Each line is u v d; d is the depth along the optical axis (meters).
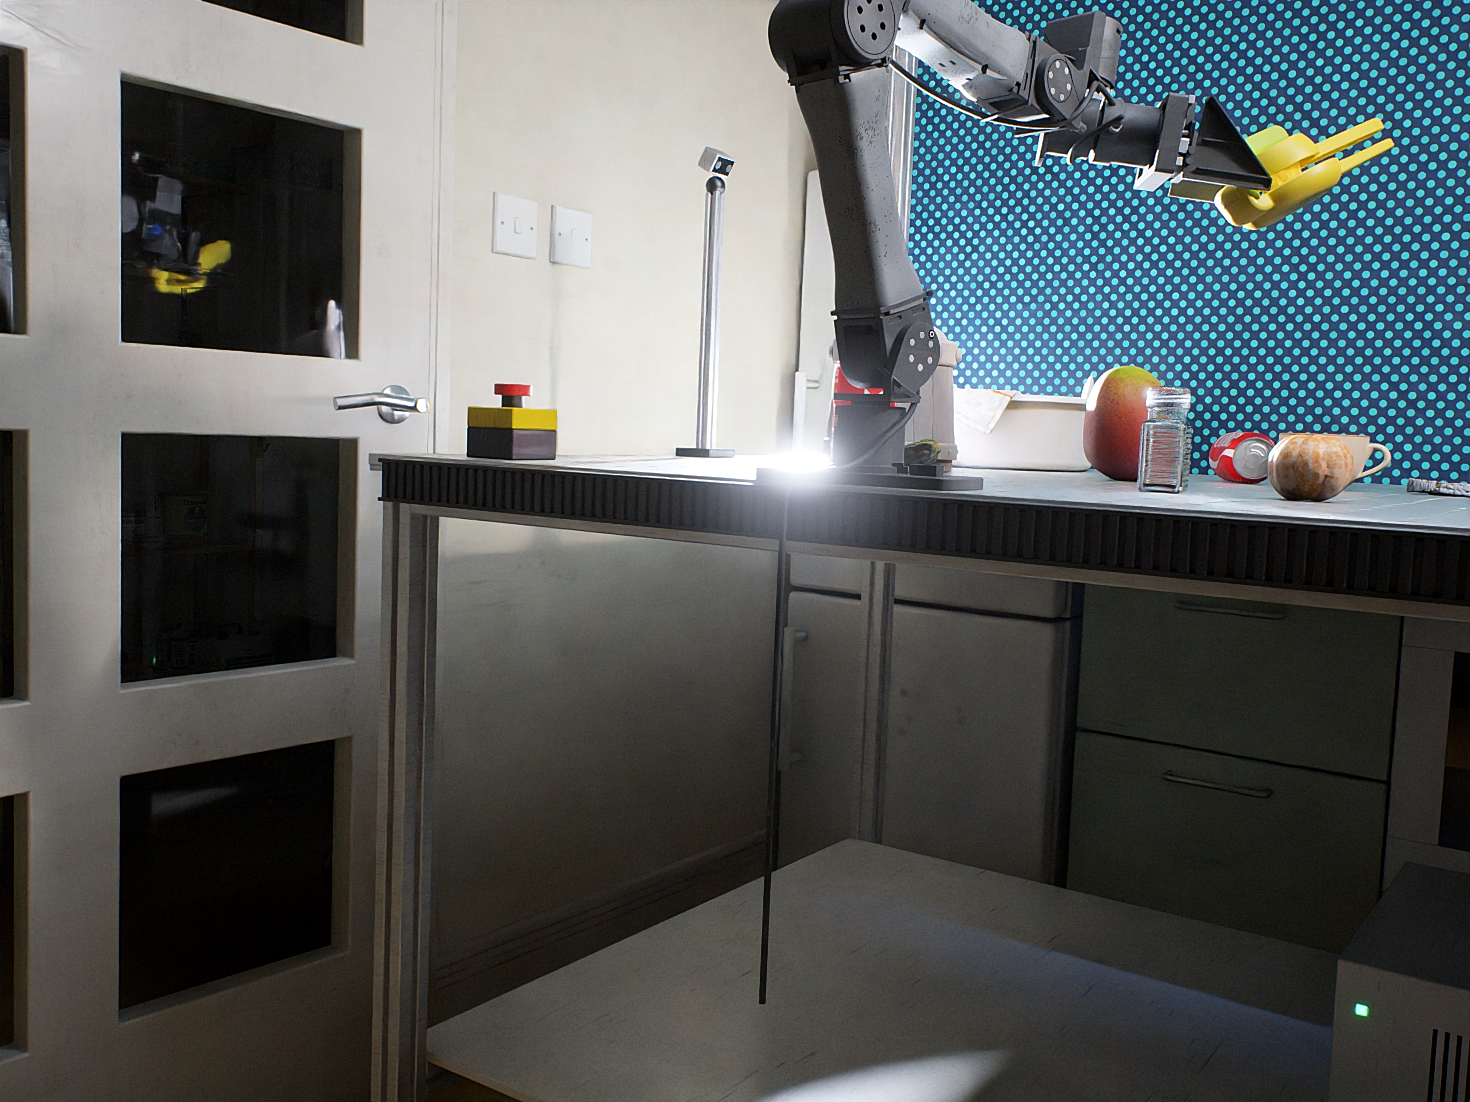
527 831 2.134
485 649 2.028
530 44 2.000
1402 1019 1.283
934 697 2.450
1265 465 1.622
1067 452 1.835
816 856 2.254
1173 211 2.054
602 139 2.141
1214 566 0.921
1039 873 2.352
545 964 2.168
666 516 1.183
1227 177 1.251
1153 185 1.318
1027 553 0.995
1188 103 1.248
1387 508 1.095
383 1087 1.500
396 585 1.455
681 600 2.404
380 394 1.691
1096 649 2.320
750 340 2.507
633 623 2.302
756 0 2.435
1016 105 1.220
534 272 2.045
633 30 2.178
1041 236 2.174
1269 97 1.970
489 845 2.069
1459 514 1.039
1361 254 1.910
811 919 1.965
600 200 2.149
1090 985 1.771
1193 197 1.341
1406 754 2.042
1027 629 2.338
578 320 2.131
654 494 1.189
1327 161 1.254
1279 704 2.148
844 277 1.132
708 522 1.158
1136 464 1.514
